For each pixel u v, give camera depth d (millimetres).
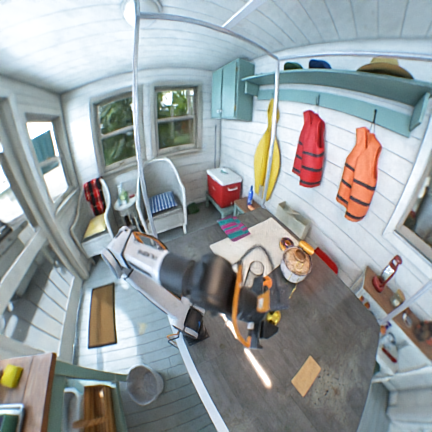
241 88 1239
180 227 2128
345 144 647
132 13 221
